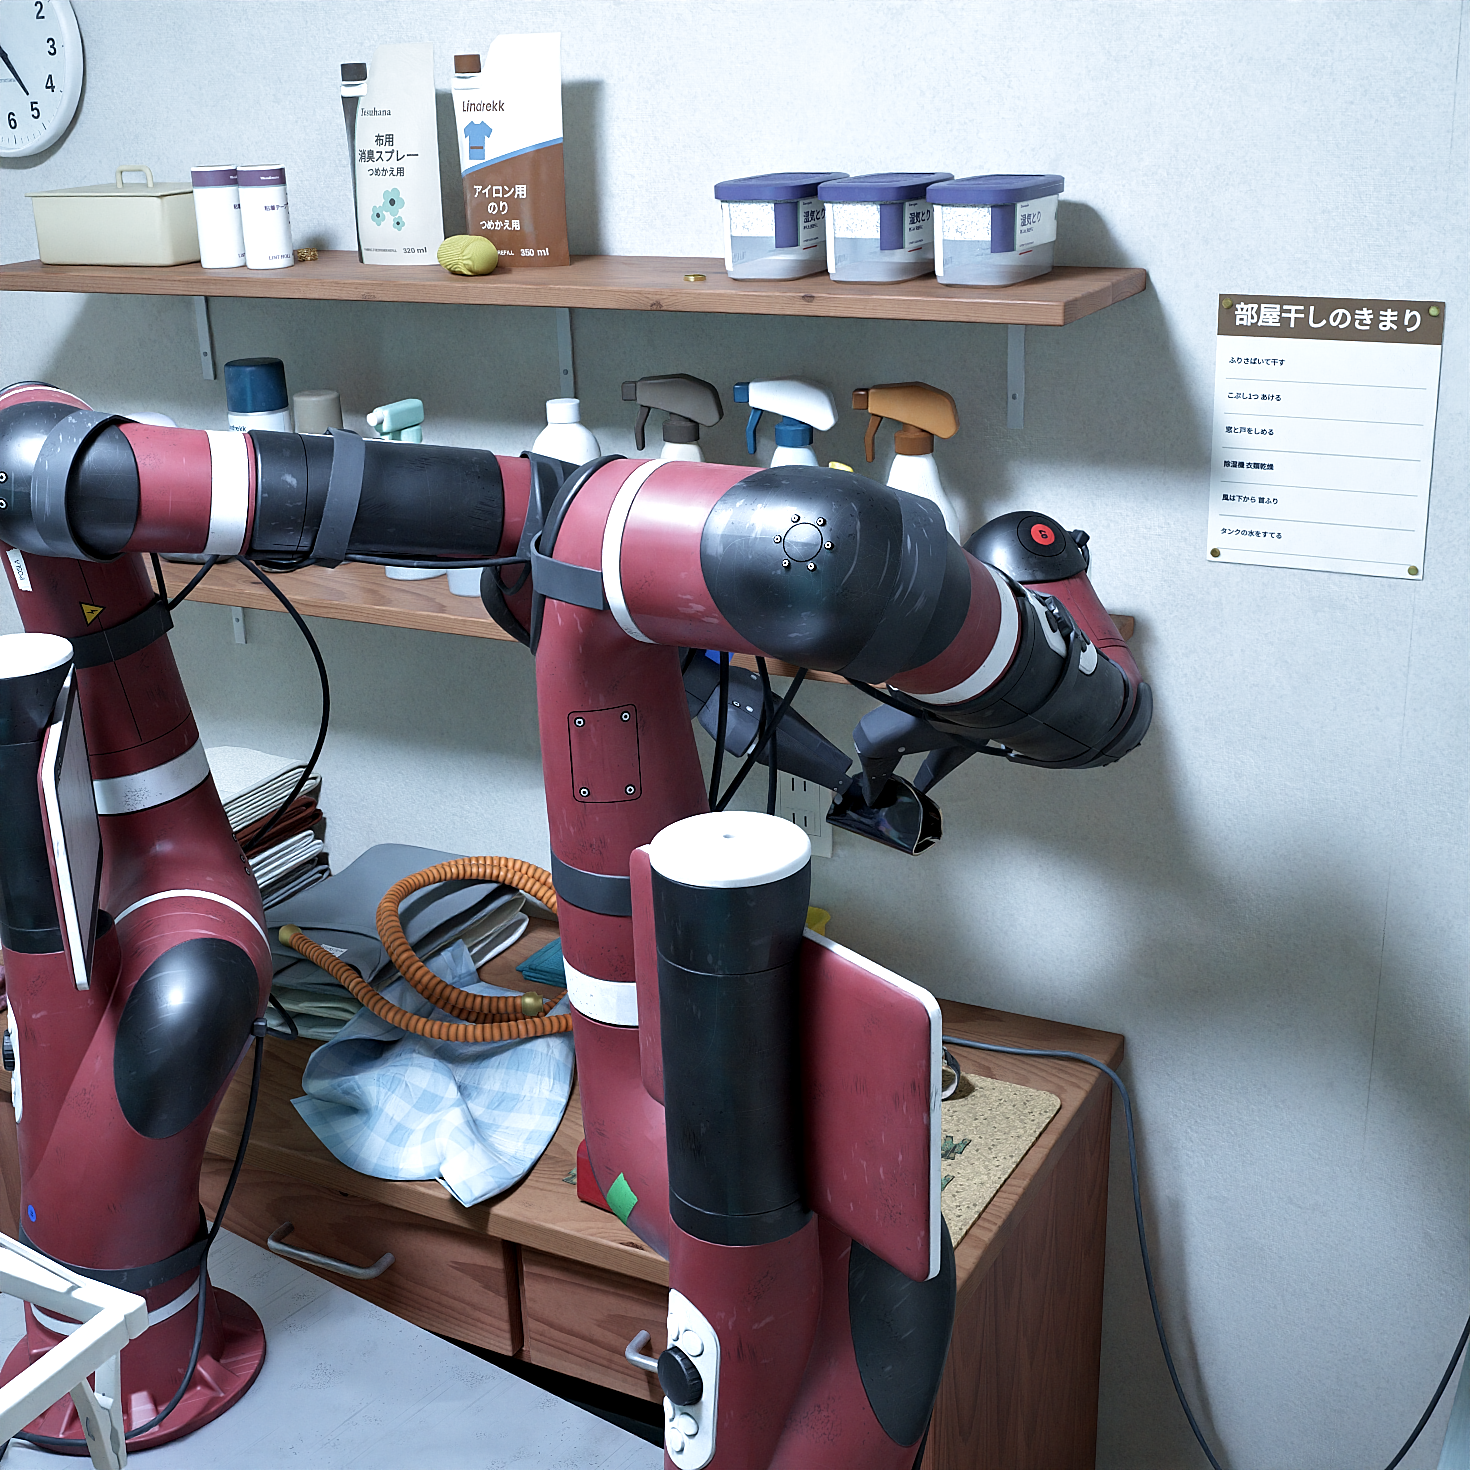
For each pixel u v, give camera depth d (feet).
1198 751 5.989
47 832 4.137
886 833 5.419
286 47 6.702
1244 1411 6.681
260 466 4.433
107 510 4.303
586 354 6.543
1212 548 5.756
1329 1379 6.484
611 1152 3.956
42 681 4.327
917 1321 3.496
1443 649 5.543
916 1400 3.492
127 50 7.024
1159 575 5.866
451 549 4.675
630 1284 5.478
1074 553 4.567
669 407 6.011
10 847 4.427
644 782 3.714
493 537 4.692
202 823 5.164
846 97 5.836
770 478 3.337
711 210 6.161
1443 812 5.694
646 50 6.086
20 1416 2.425
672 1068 3.287
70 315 7.564
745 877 3.101
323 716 5.316
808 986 3.220
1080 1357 6.571
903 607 3.269
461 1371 5.030
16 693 4.302
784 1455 3.459
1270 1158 6.322
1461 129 5.084
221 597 6.616
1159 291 5.592
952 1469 5.403
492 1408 4.888
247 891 5.120
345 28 6.568
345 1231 5.969
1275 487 5.612
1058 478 5.915
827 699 6.540
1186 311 5.574
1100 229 5.612
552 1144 5.887
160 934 4.720
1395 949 5.897
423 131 6.151
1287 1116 6.245
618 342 6.471
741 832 3.226
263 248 6.303
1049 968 6.477
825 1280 3.504
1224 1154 6.396
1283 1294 6.462
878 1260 3.518
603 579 3.477
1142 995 6.349
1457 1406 4.733
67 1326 4.777
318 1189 5.964
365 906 6.985
